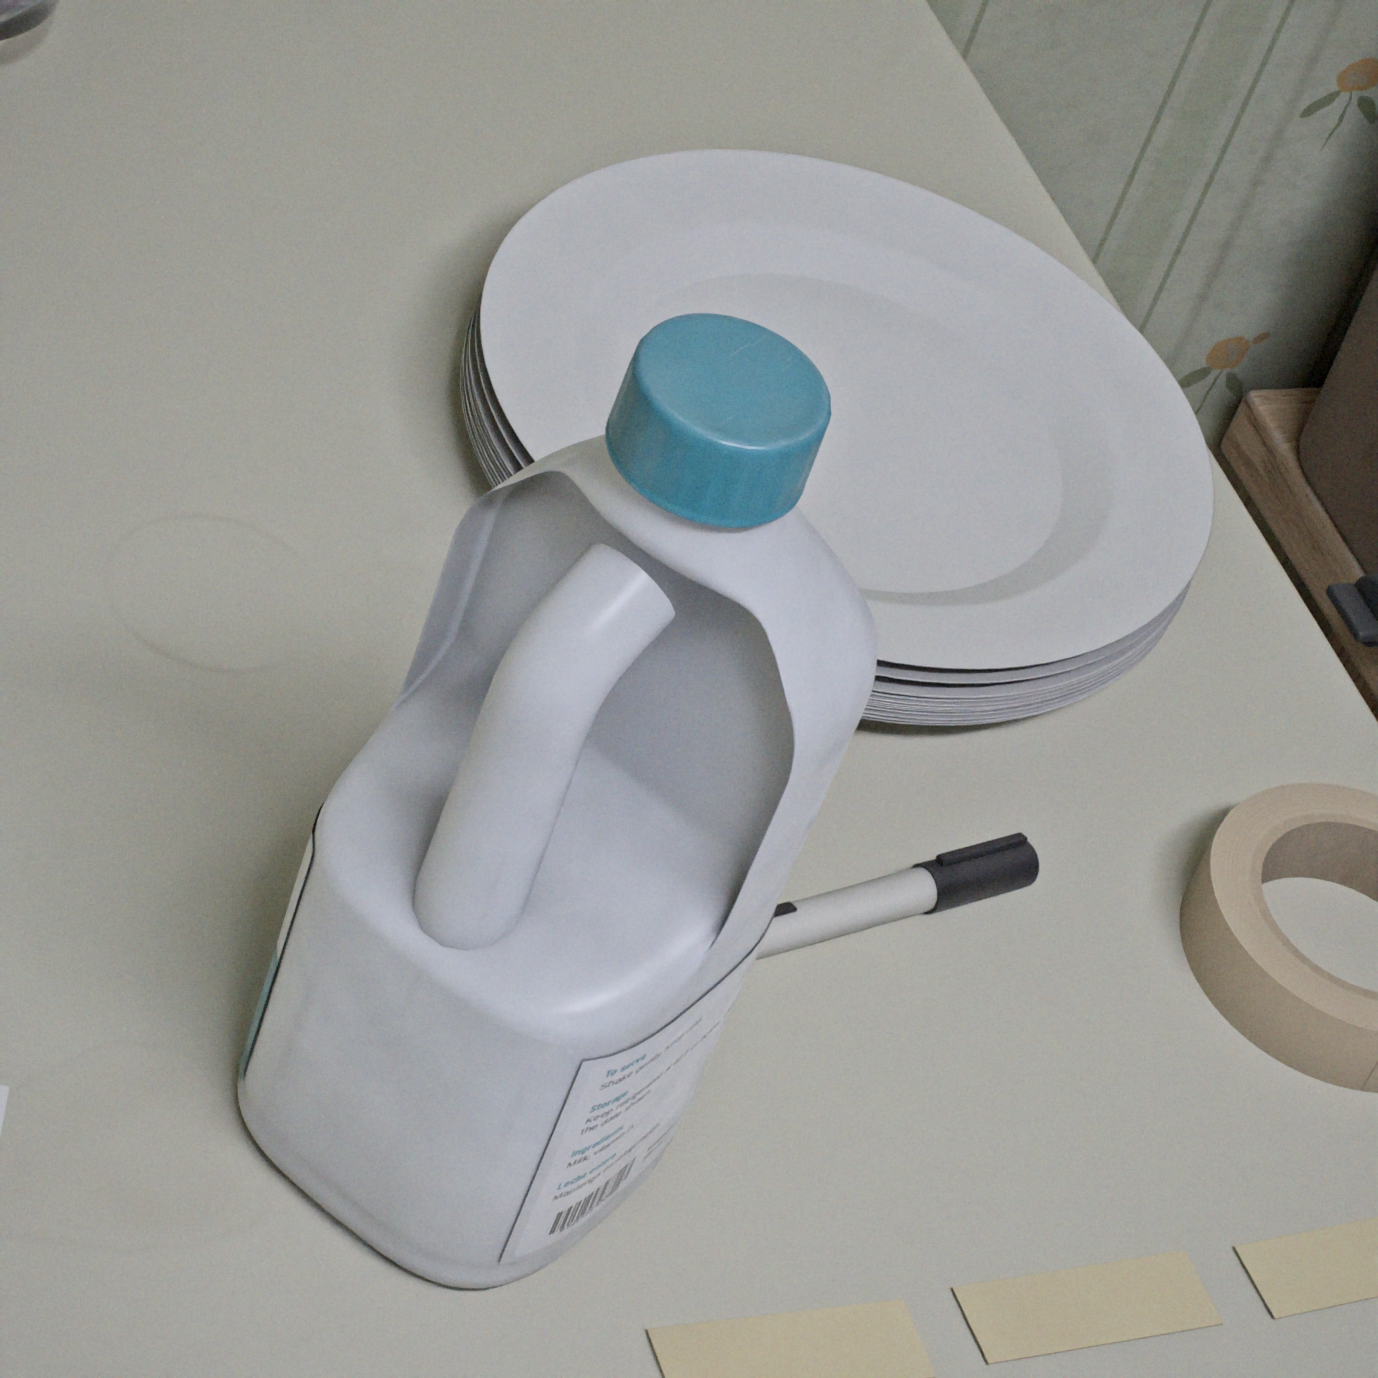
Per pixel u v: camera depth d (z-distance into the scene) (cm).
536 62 131.3
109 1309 90.6
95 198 119.6
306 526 111.7
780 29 136.9
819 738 84.8
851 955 105.7
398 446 115.3
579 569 82.6
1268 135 177.1
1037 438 120.0
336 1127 92.1
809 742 84.4
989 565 115.0
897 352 121.1
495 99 129.1
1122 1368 98.0
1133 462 118.9
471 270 122.2
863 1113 101.8
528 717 82.4
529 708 82.3
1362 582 169.0
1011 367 121.9
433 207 124.0
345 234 121.7
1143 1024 107.0
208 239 119.7
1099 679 113.1
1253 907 108.0
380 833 88.5
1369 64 175.9
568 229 118.9
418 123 127.0
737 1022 102.8
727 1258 97.0
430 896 86.7
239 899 100.9
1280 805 111.3
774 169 124.0
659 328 81.3
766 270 122.1
